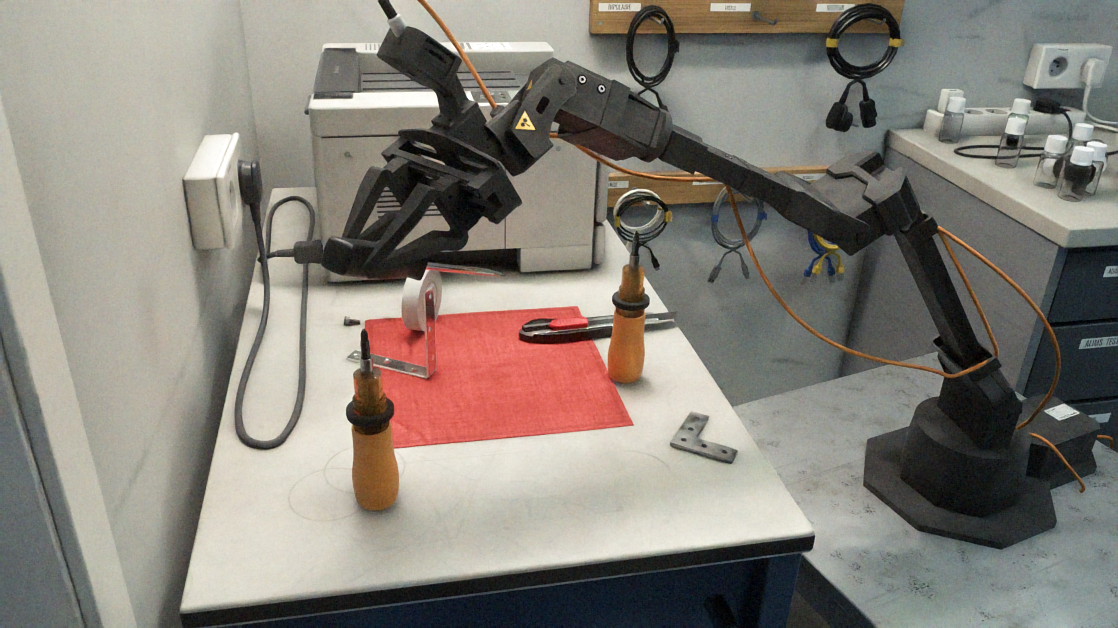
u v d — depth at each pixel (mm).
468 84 1238
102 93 632
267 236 1236
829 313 1888
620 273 1181
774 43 1591
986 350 929
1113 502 1015
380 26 1442
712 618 744
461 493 773
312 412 874
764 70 1611
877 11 1550
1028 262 1363
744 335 1869
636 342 915
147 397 699
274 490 768
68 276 539
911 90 1689
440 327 1032
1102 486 1041
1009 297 1410
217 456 807
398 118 1038
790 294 1846
